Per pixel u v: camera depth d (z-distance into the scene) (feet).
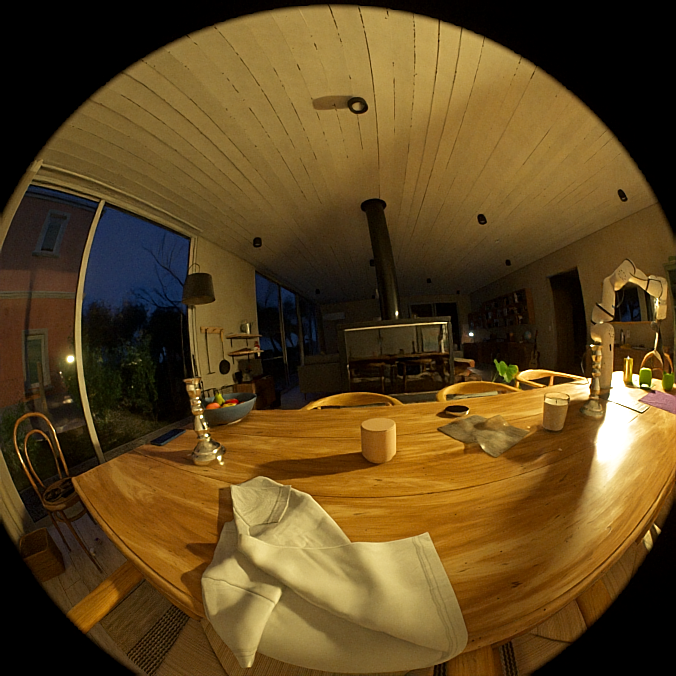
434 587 0.419
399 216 8.224
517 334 15.650
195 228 6.750
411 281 20.096
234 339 10.749
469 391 3.960
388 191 6.319
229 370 9.941
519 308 14.181
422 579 0.473
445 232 9.407
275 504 1.030
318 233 9.753
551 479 0.694
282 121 2.716
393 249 12.247
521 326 14.791
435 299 26.498
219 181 4.536
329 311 29.501
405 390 7.152
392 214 8.084
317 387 13.465
